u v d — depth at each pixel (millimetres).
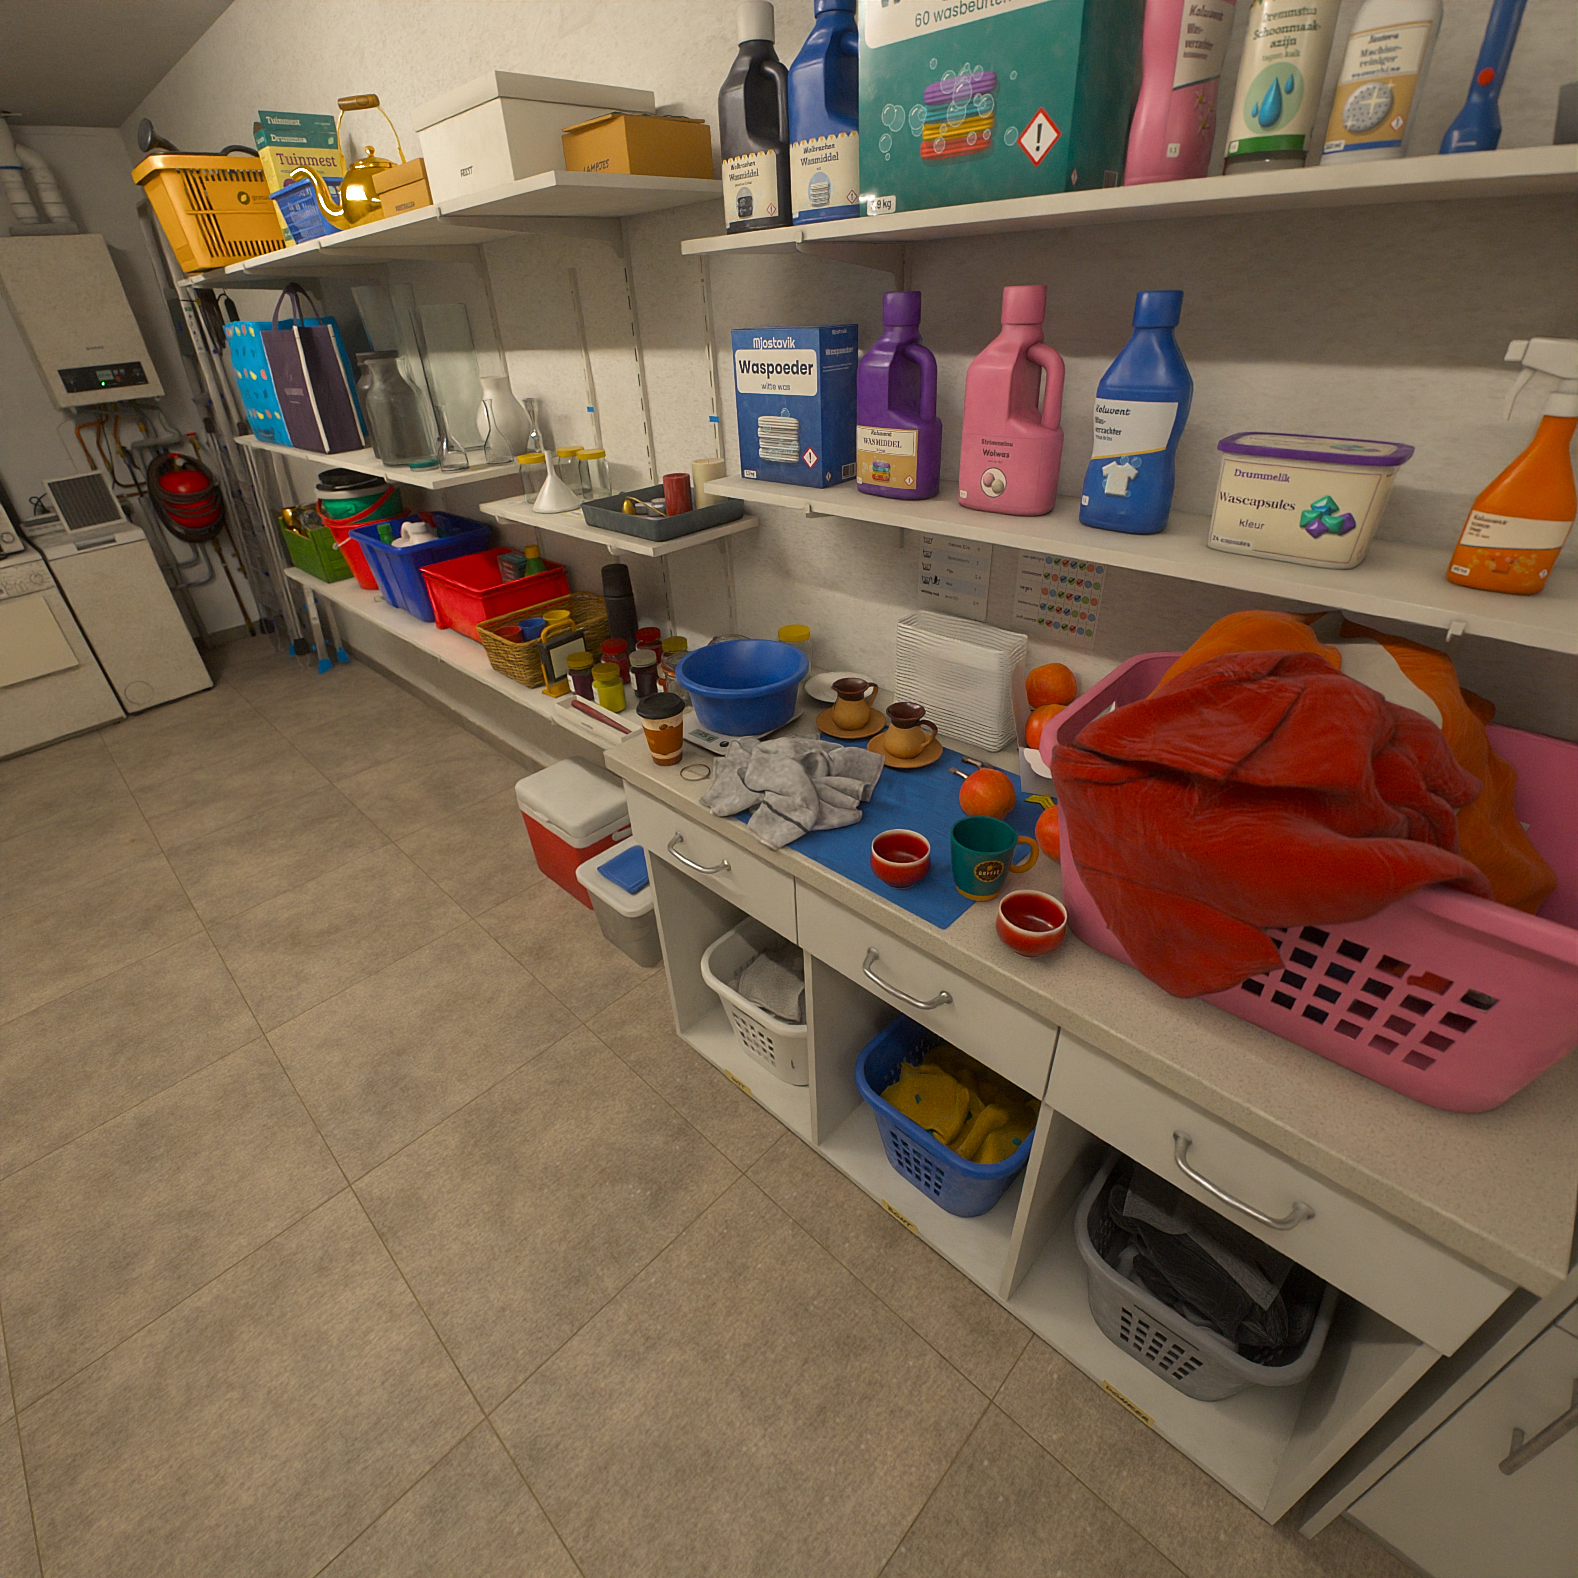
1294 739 680
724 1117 1801
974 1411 1296
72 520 3622
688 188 1259
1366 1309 1097
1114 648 1236
